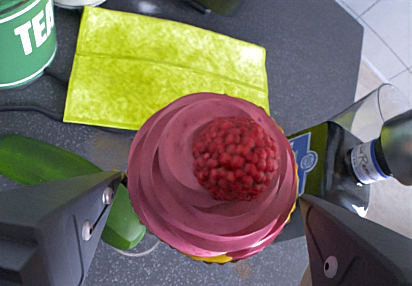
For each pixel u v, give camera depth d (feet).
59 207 0.197
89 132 0.826
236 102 0.213
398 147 0.305
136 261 0.804
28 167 0.665
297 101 0.921
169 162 0.207
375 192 2.116
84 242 0.250
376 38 1.078
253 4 0.958
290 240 0.859
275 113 0.902
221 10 0.799
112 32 0.848
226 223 0.228
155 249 0.812
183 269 0.814
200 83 0.871
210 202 0.208
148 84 0.848
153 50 0.857
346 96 0.962
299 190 0.523
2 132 0.802
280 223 0.265
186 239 0.267
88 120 0.798
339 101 0.952
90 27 0.829
